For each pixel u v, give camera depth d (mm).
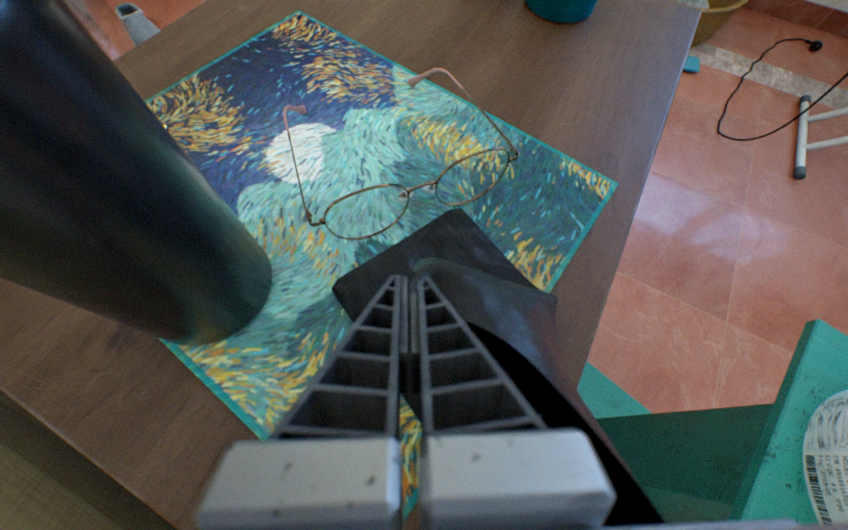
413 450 185
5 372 195
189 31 334
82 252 110
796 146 1169
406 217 249
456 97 306
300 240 238
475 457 53
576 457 53
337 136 281
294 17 348
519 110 304
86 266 115
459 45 341
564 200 262
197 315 169
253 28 339
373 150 276
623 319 875
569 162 278
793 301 916
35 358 199
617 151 287
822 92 1299
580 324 220
